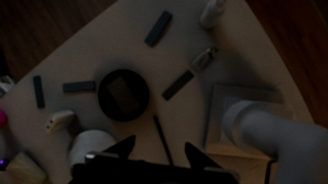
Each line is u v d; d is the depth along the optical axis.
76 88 0.553
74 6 1.258
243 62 0.488
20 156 0.557
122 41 0.524
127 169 0.112
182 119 0.528
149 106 0.536
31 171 0.556
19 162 0.547
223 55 0.493
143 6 0.505
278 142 0.277
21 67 1.365
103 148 0.476
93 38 0.533
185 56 0.506
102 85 0.523
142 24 0.511
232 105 0.483
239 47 0.485
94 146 0.474
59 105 0.572
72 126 0.574
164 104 0.529
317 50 1.078
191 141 0.532
